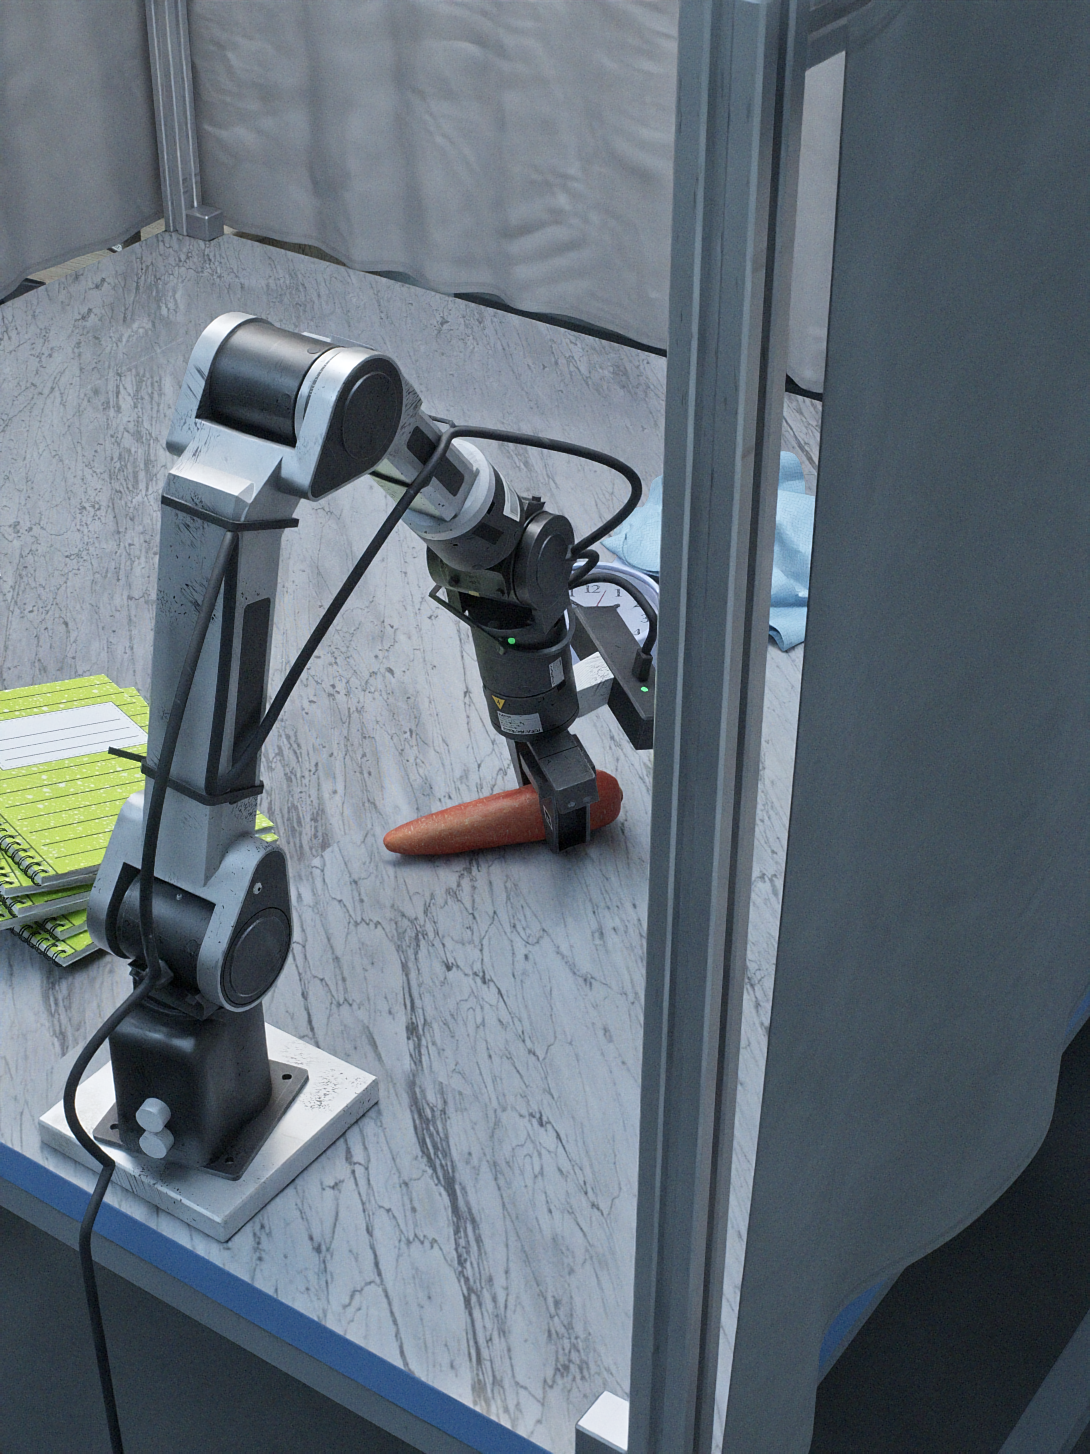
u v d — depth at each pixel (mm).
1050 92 813
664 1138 931
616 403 2034
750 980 1375
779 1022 864
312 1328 1157
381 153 2222
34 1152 1249
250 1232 1201
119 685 1644
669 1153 940
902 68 710
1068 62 817
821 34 697
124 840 1181
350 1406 1192
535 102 2089
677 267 722
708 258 721
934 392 832
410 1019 1344
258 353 1105
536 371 2089
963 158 782
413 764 1563
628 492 1894
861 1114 1071
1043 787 1051
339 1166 1242
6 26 2137
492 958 1391
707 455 759
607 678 1419
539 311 2201
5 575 1775
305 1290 1168
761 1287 955
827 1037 920
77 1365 2230
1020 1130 1213
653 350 2332
